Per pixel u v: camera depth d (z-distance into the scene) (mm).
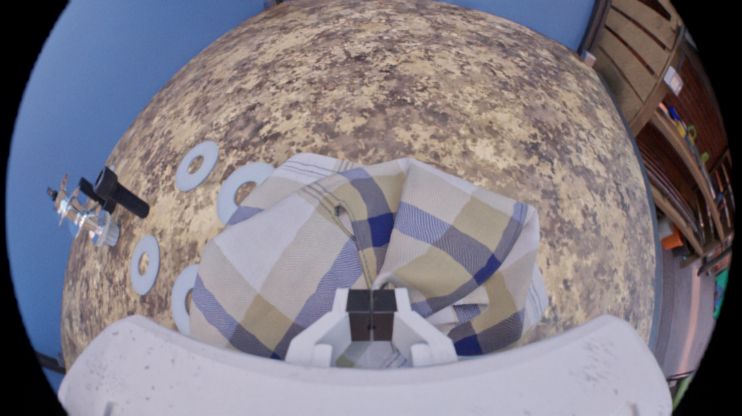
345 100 202
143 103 289
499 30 293
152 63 262
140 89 265
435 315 104
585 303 106
